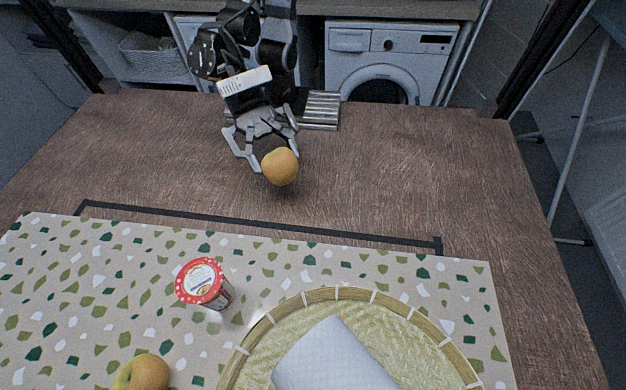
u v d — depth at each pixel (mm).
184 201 613
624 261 1238
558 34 558
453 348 412
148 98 829
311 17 1664
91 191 635
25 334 465
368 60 1351
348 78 1428
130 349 449
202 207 603
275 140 715
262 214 589
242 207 600
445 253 530
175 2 1225
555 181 1746
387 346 434
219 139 722
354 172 648
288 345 436
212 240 556
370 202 600
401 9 1137
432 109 769
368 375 326
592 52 1620
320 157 677
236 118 502
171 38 1719
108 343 455
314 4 1170
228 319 471
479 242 541
